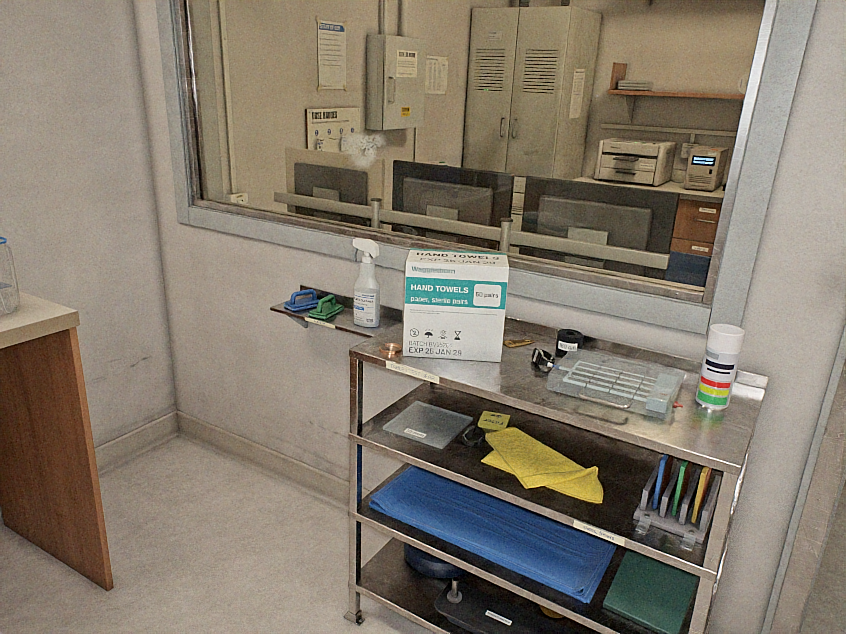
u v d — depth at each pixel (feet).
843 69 4.316
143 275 8.419
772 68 4.476
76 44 7.129
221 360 8.519
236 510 7.875
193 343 8.730
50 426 6.317
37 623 6.253
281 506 7.973
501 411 6.151
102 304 8.023
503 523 5.817
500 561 5.355
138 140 7.964
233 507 7.926
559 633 5.615
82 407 5.931
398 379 7.021
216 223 7.794
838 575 7.285
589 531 4.659
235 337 8.247
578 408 4.580
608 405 4.640
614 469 5.314
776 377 5.029
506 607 5.857
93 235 7.736
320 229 7.054
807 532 5.187
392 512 5.884
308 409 7.902
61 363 5.886
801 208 4.641
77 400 5.919
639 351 5.423
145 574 6.862
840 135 4.416
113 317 8.188
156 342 8.812
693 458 4.113
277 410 8.208
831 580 7.206
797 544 5.253
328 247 6.978
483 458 5.384
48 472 6.601
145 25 7.554
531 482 5.063
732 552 5.596
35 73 6.846
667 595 4.969
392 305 6.788
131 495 8.085
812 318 4.793
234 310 8.116
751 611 5.655
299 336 7.639
